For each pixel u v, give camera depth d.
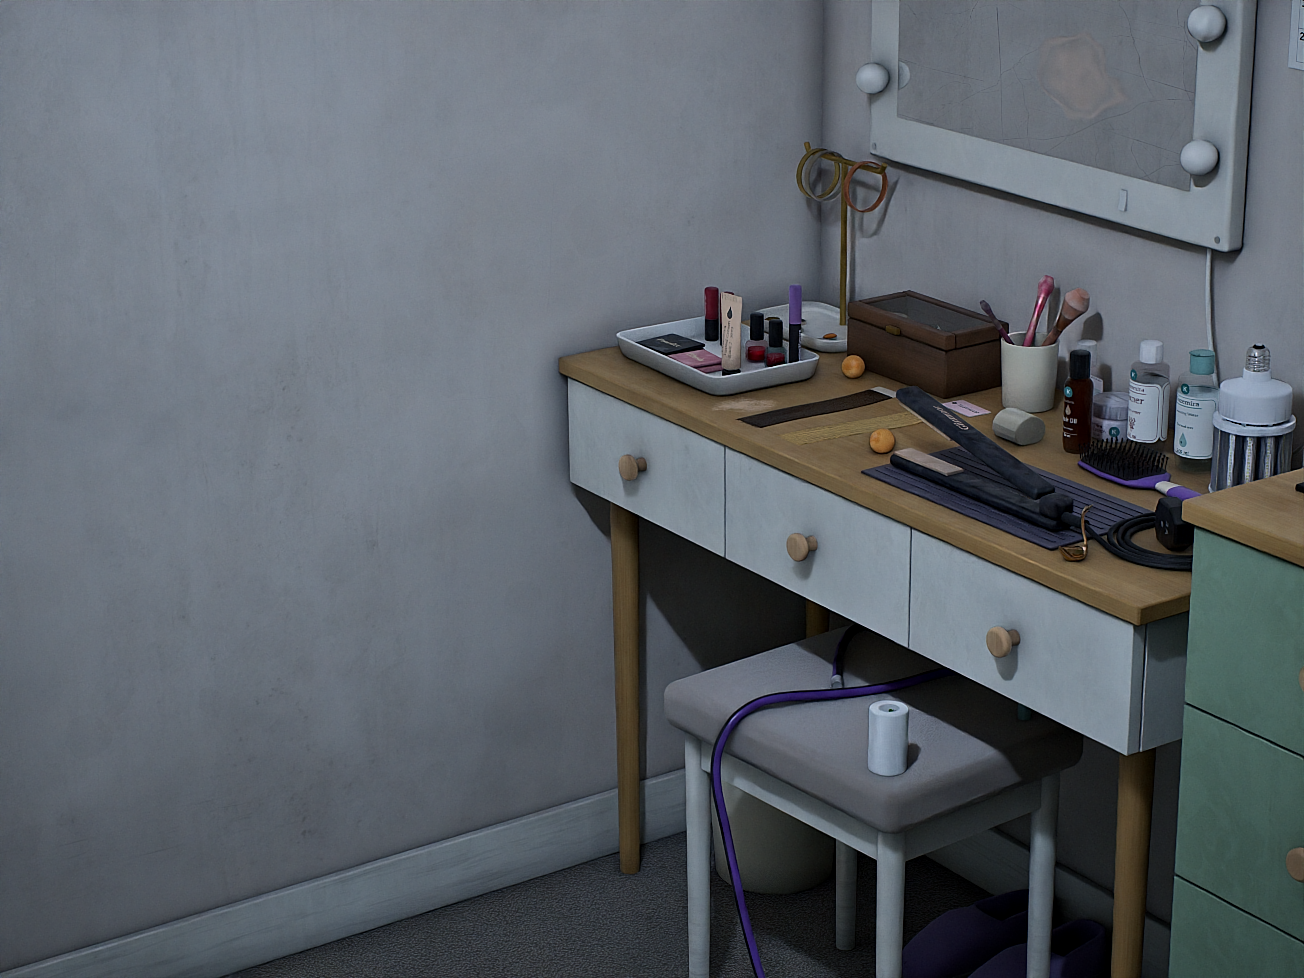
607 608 3.830
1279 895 2.714
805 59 3.766
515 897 3.818
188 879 3.562
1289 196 3.115
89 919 3.495
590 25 3.556
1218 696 2.731
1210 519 2.682
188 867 3.557
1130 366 3.388
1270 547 2.622
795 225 3.834
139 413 3.342
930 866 3.892
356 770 3.665
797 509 3.273
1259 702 2.684
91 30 3.175
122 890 3.511
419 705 3.694
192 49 3.252
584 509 3.761
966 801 3.161
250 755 3.564
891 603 3.153
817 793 3.184
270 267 3.389
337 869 3.691
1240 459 3.073
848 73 3.740
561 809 3.863
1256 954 2.758
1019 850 3.738
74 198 3.219
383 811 3.708
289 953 3.666
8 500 3.276
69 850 3.451
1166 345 3.328
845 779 3.141
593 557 3.792
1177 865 2.831
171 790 3.511
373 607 3.610
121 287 3.284
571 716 3.845
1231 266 3.212
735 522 3.389
